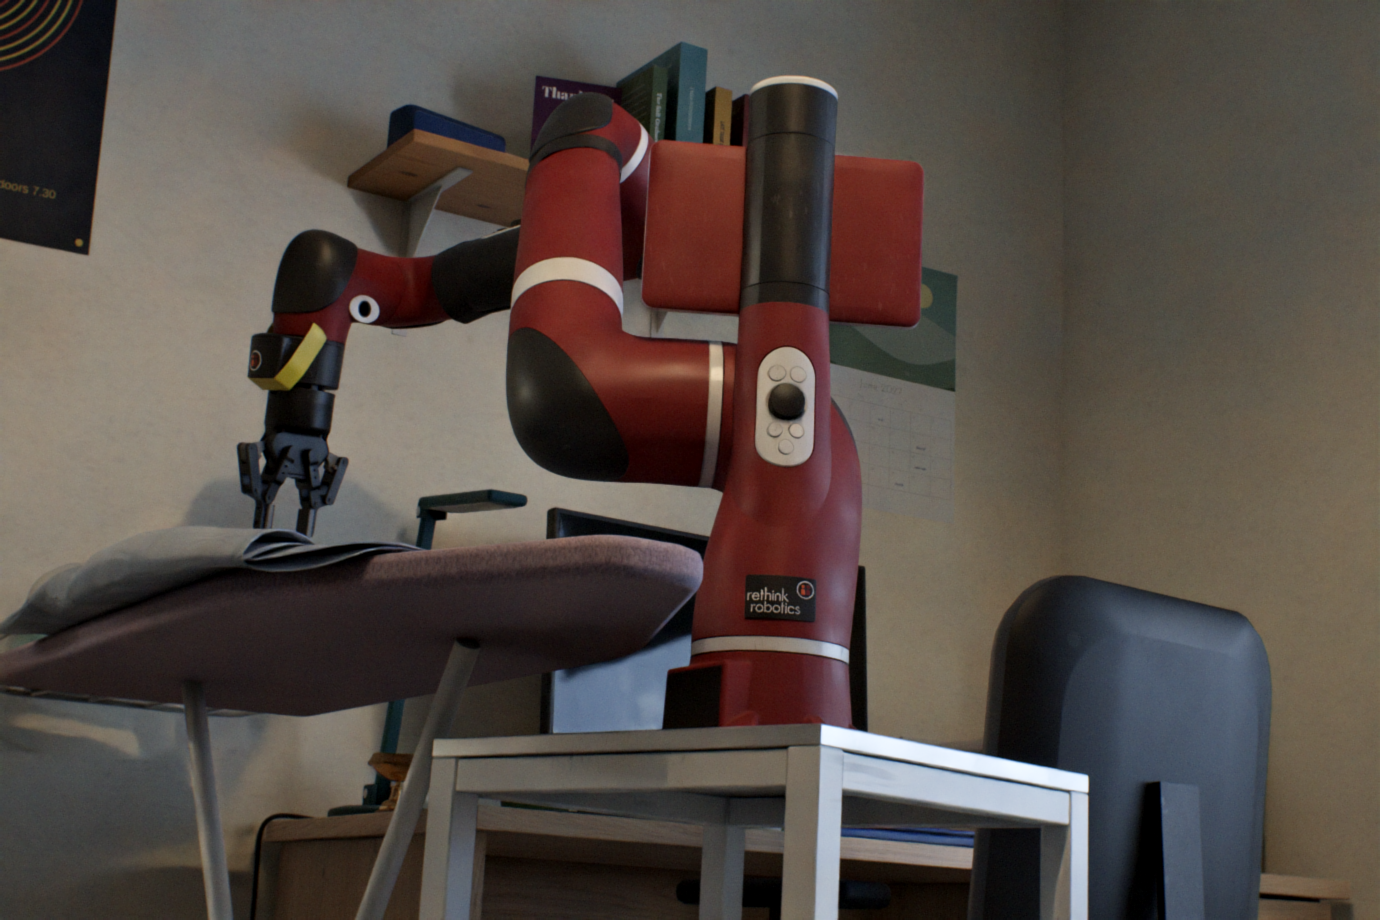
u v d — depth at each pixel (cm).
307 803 269.4
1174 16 348.2
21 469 257.7
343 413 282.6
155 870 257.3
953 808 165.1
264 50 286.5
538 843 236.2
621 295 200.7
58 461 260.4
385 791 264.7
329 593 159.0
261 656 194.7
